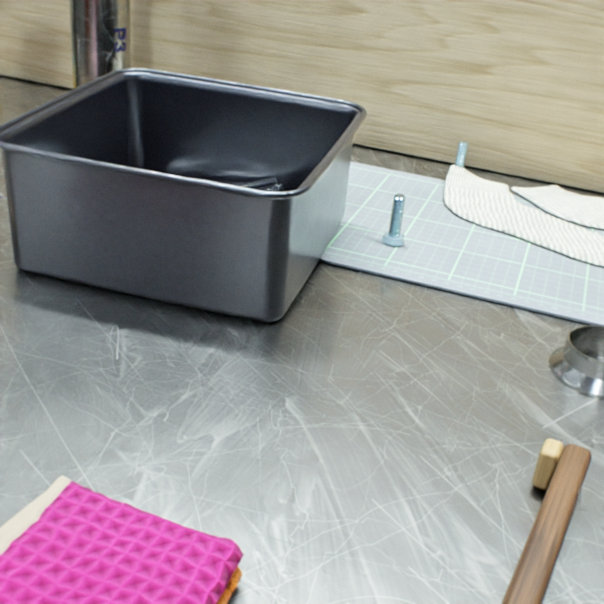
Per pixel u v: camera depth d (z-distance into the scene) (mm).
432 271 639
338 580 360
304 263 576
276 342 530
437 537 389
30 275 577
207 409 460
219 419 453
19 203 550
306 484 413
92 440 427
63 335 513
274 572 360
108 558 332
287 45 887
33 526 343
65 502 357
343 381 498
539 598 326
